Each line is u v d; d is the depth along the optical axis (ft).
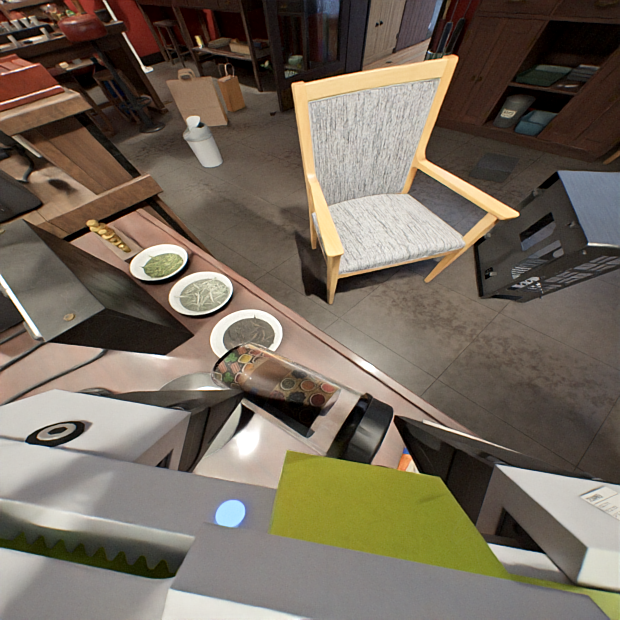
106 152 1.183
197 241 2.006
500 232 3.836
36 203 1.237
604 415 2.952
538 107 5.965
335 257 2.407
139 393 0.256
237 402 0.366
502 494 0.178
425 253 2.877
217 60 10.992
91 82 10.798
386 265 2.932
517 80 5.121
